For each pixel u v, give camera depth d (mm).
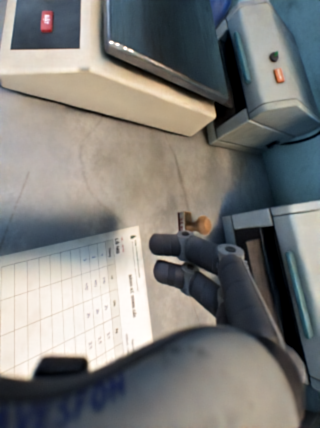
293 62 379
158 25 252
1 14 259
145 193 314
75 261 233
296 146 502
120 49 209
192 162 394
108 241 260
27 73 211
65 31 223
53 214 235
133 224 289
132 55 217
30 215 222
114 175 292
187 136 405
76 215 249
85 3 237
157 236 147
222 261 110
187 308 305
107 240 260
